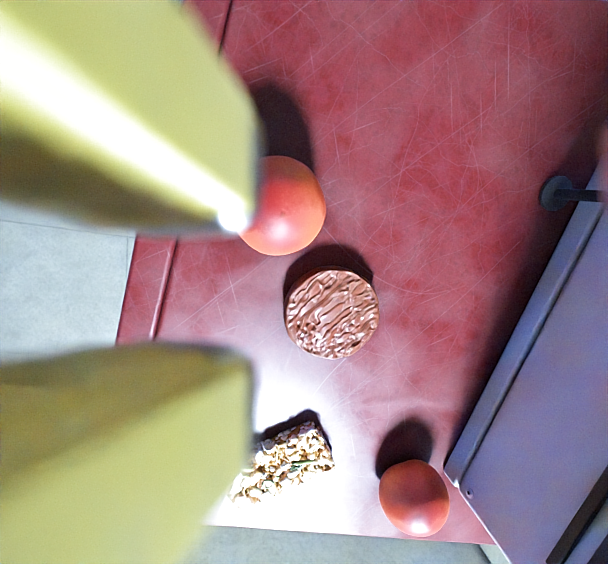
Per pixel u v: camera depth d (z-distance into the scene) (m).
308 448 0.265
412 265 0.247
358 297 0.230
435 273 0.252
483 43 0.210
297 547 1.371
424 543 1.572
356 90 0.206
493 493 0.259
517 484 0.243
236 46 0.189
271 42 0.191
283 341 0.248
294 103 0.202
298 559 1.327
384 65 0.204
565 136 0.237
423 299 0.257
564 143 0.238
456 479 0.295
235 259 0.224
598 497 0.193
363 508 0.312
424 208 0.235
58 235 1.038
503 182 0.239
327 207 0.224
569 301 0.240
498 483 0.257
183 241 0.215
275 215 0.169
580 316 0.231
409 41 0.203
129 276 0.217
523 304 0.274
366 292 0.231
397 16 0.198
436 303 0.260
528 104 0.226
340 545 1.436
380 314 0.255
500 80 0.218
